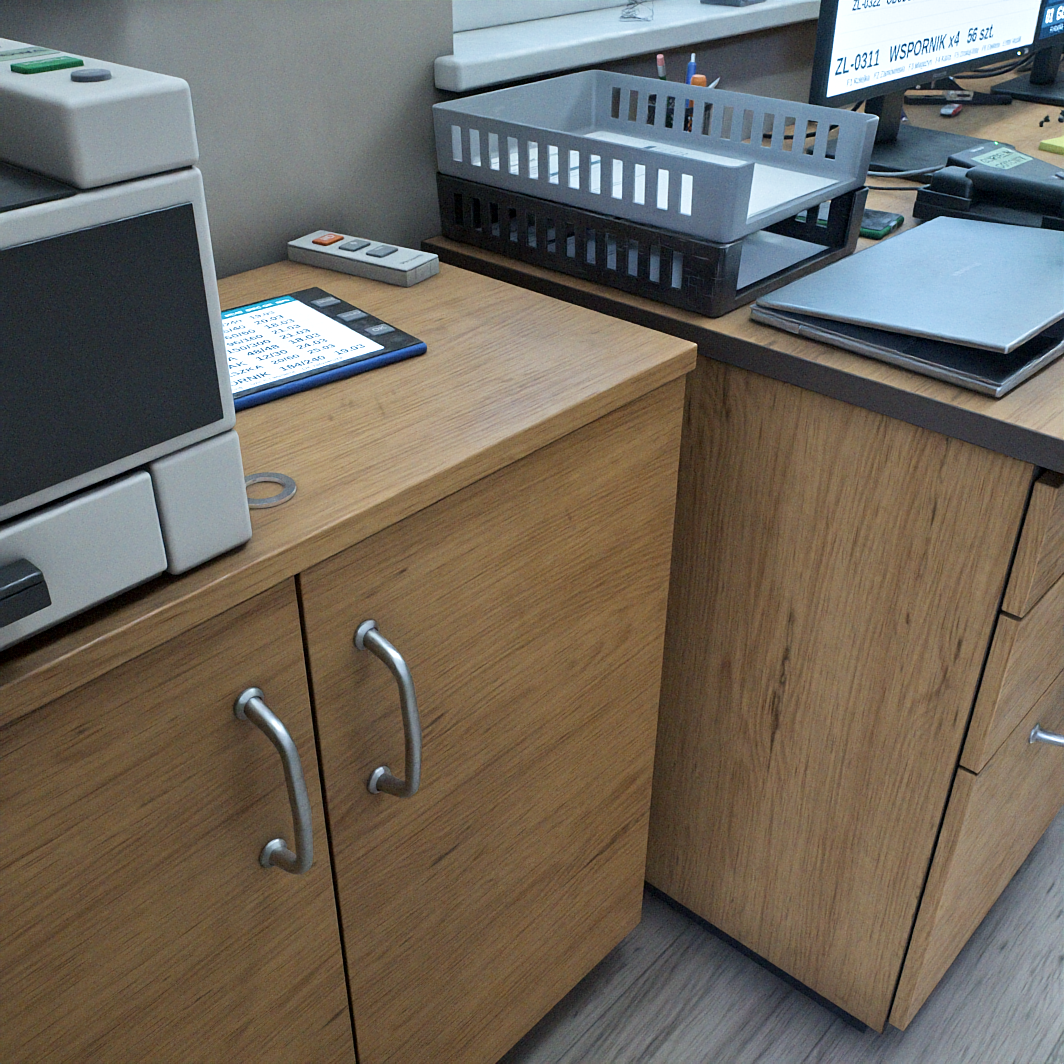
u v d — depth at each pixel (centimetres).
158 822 67.6
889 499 94.3
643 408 90.8
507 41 124.7
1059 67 202.3
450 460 75.4
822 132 112.4
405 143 117.3
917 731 101.7
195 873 71.5
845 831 112.4
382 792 83.2
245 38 99.6
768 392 98.3
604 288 105.7
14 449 53.0
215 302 58.5
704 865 129.3
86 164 50.8
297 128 107.0
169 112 52.9
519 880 103.7
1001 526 88.5
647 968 131.0
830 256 110.6
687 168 94.9
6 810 59.1
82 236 51.7
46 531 55.7
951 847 104.6
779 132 115.4
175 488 60.8
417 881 91.0
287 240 110.7
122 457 57.5
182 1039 76.3
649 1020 125.3
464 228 115.2
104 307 53.8
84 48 89.6
